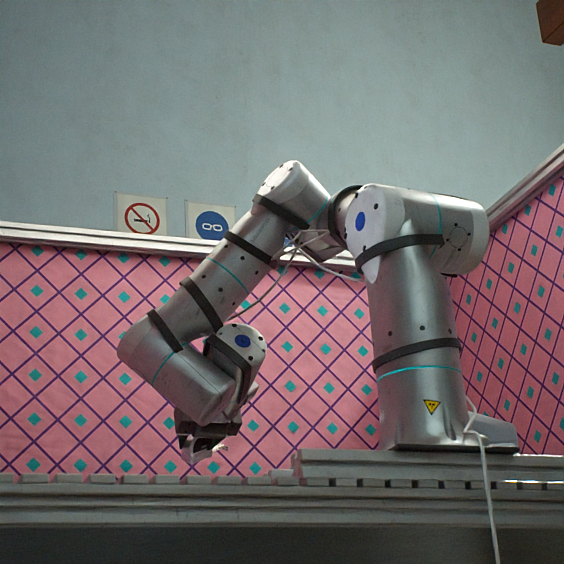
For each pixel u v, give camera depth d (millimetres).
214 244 2956
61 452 2653
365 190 1695
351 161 4235
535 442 2680
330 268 3086
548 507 1538
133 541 1631
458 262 1725
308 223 2055
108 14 4064
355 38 4472
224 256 2023
